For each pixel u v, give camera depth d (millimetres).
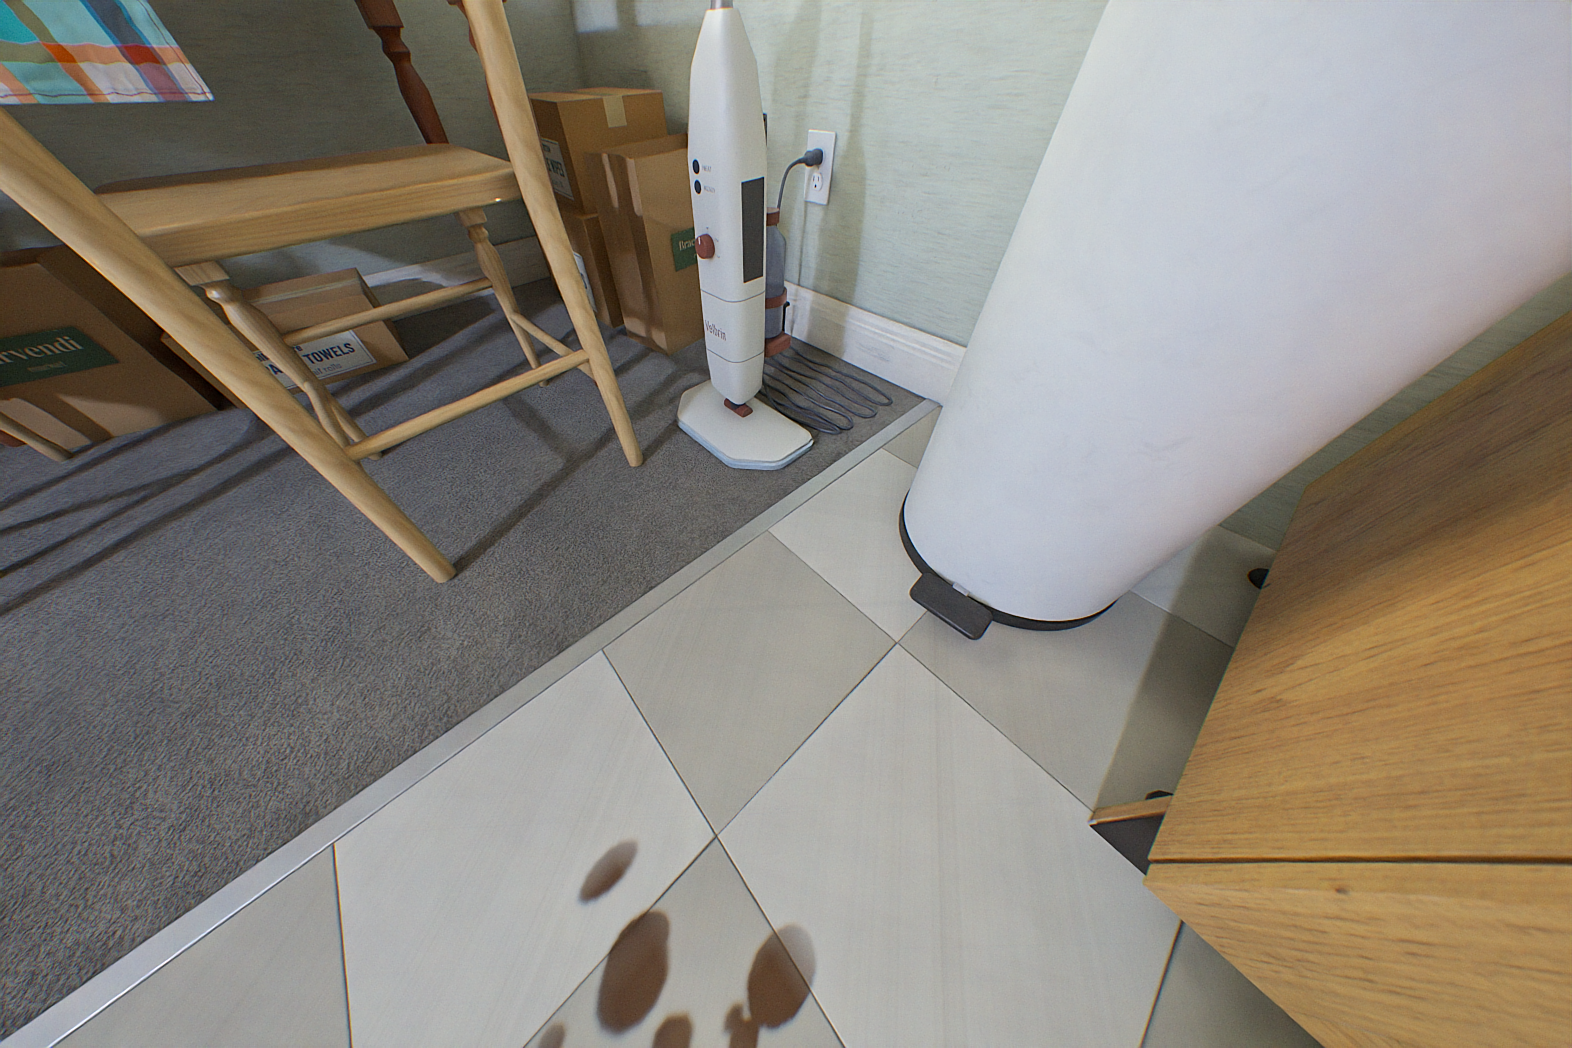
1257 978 268
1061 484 388
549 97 982
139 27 405
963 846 402
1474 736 205
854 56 706
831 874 392
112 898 407
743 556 641
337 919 387
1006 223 656
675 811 429
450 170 515
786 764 453
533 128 467
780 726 478
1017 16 546
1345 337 252
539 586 620
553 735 482
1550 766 178
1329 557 397
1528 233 212
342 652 563
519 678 528
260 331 640
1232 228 244
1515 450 314
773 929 370
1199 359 283
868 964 354
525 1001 348
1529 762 183
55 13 382
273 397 426
